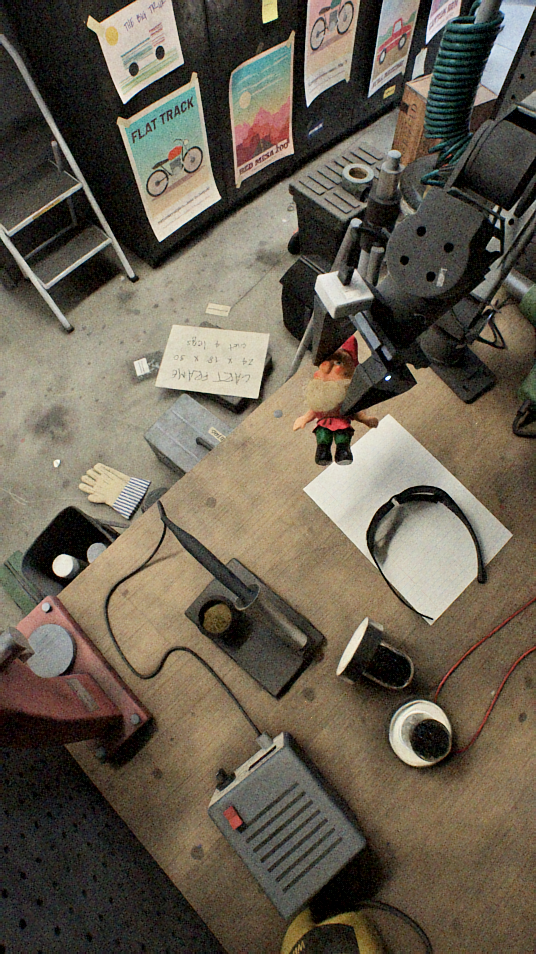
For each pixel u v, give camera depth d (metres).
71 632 0.561
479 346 0.723
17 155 1.634
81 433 1.745
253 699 0.552
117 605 0.597
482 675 0.550
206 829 0.498
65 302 1.983
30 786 0.423
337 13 1.662
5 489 1.673
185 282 1.992
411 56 2.180
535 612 0.574
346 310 0.354
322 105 1.990
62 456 1.714
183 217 1.863
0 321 1.965
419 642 0.569
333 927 0.422
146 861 0.472
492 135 0.310
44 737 0.392
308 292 1.591
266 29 1.498
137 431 1.740
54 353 1.885
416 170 1.286
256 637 0.568
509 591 0.586
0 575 1.449
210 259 2.036
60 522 1.204
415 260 0.307
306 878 0.409
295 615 0.576
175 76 1.391
